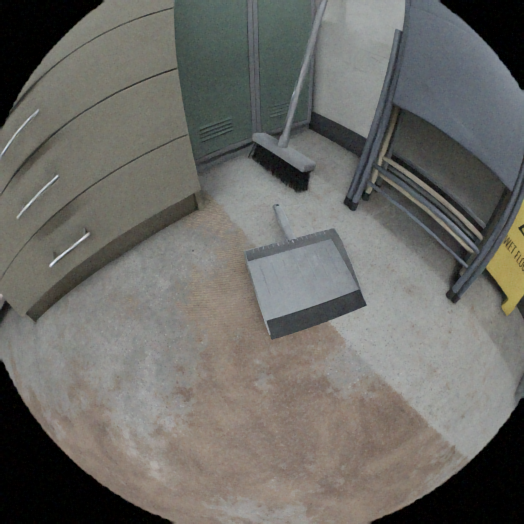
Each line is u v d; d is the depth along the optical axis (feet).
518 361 1.086
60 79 0.654
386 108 1.731
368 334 1.715
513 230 1.352
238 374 1.559
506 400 0.803
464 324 1.643
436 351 1.542
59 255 1.418
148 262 2.139
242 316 1.840
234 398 1.444
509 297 1.506
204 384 1.499
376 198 2.641
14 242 0.990
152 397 1.386
